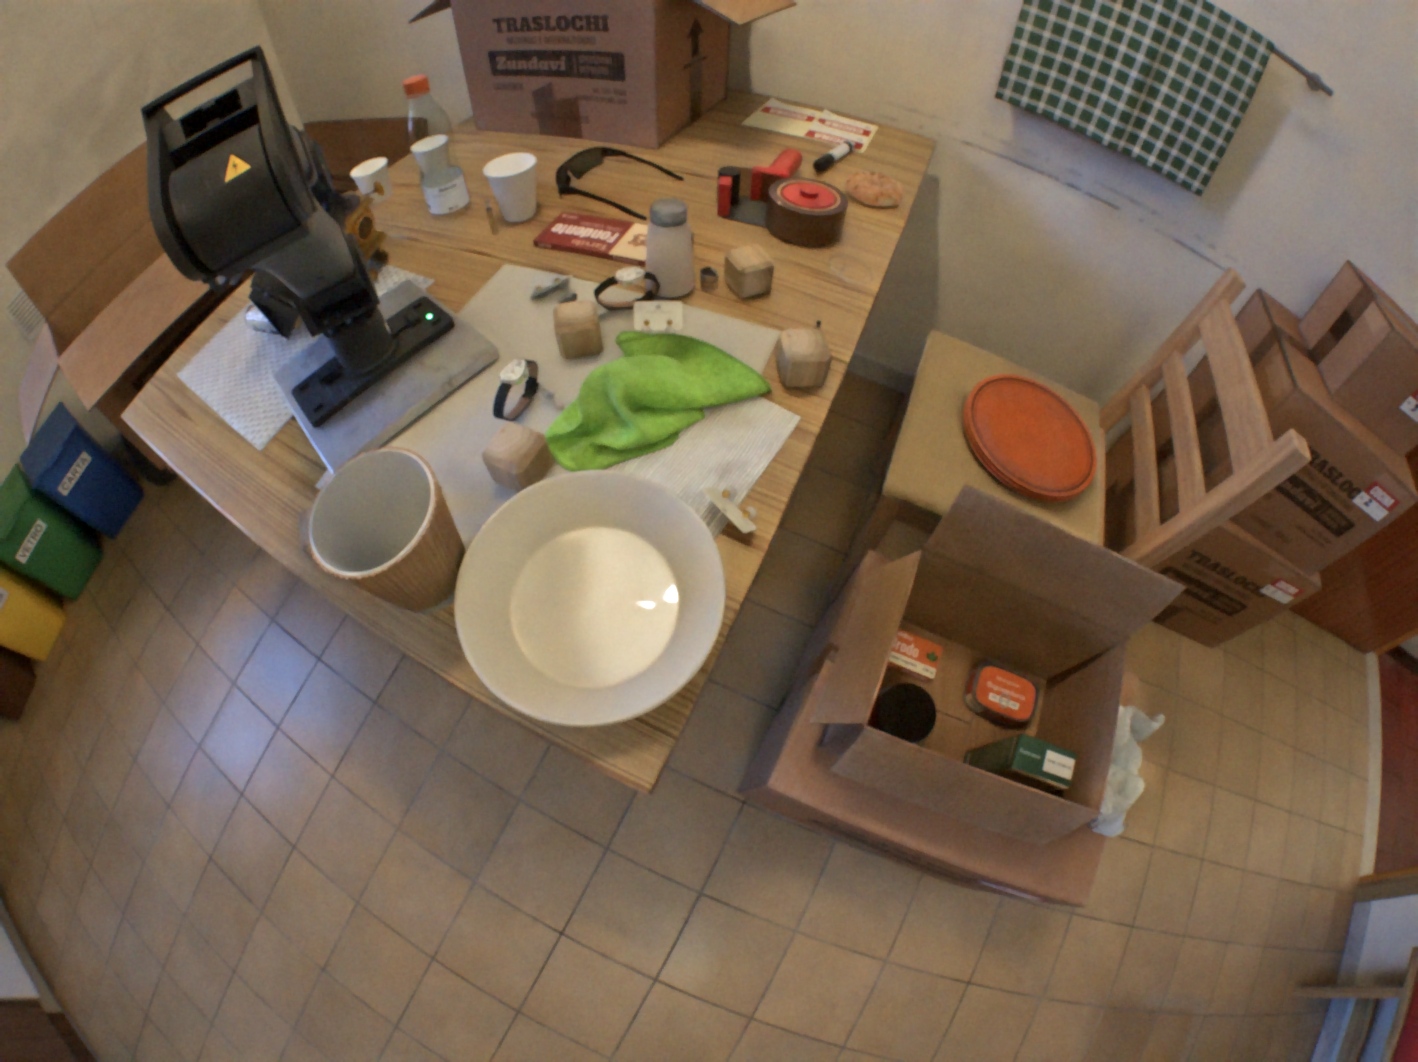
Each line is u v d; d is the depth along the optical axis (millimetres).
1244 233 690
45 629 1010
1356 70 287
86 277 685
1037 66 660
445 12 1028
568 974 830
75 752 903
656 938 874
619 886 925
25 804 773
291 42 1192
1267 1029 546
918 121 913
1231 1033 583
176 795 912
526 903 898
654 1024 784
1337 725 965
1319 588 776
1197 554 935
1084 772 511
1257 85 437
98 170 887
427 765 1024
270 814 931
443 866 922
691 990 822
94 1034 478
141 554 1232
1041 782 515
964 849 603
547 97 779
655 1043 763
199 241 193
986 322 1226
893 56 820
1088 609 544
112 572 1195
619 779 364
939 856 601
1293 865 787
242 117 203
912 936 863
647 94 722
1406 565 761
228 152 181
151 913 741
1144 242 850
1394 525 733
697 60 768
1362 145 377
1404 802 756
